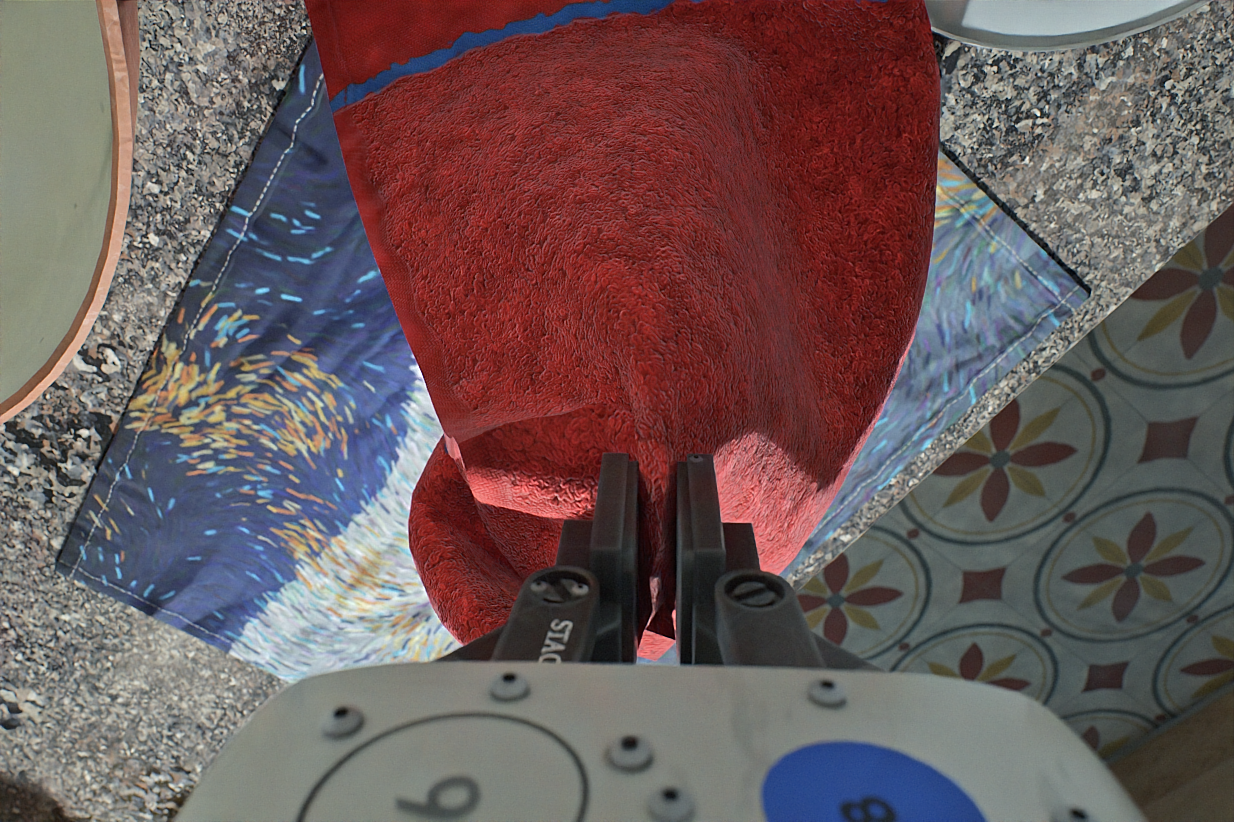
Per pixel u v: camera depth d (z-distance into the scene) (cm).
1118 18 27.6
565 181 21.9
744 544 16.5
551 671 10.9
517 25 27.5
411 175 25.0
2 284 30.2
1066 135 31.6
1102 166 32.2
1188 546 172.0
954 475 163.2
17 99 29.4
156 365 37.1
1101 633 185.4
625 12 27.8
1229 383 151.7
